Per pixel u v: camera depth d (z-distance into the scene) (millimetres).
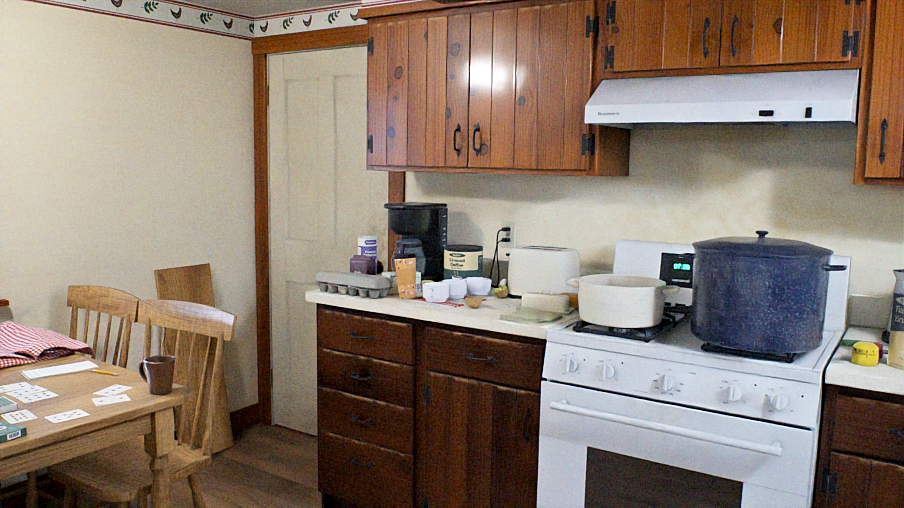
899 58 1942
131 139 3212
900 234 2258
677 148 2617
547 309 2463
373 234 3428
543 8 2499
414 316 2522
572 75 2465
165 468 2074
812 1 2045
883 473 1796
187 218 3493
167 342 3365
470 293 2771
